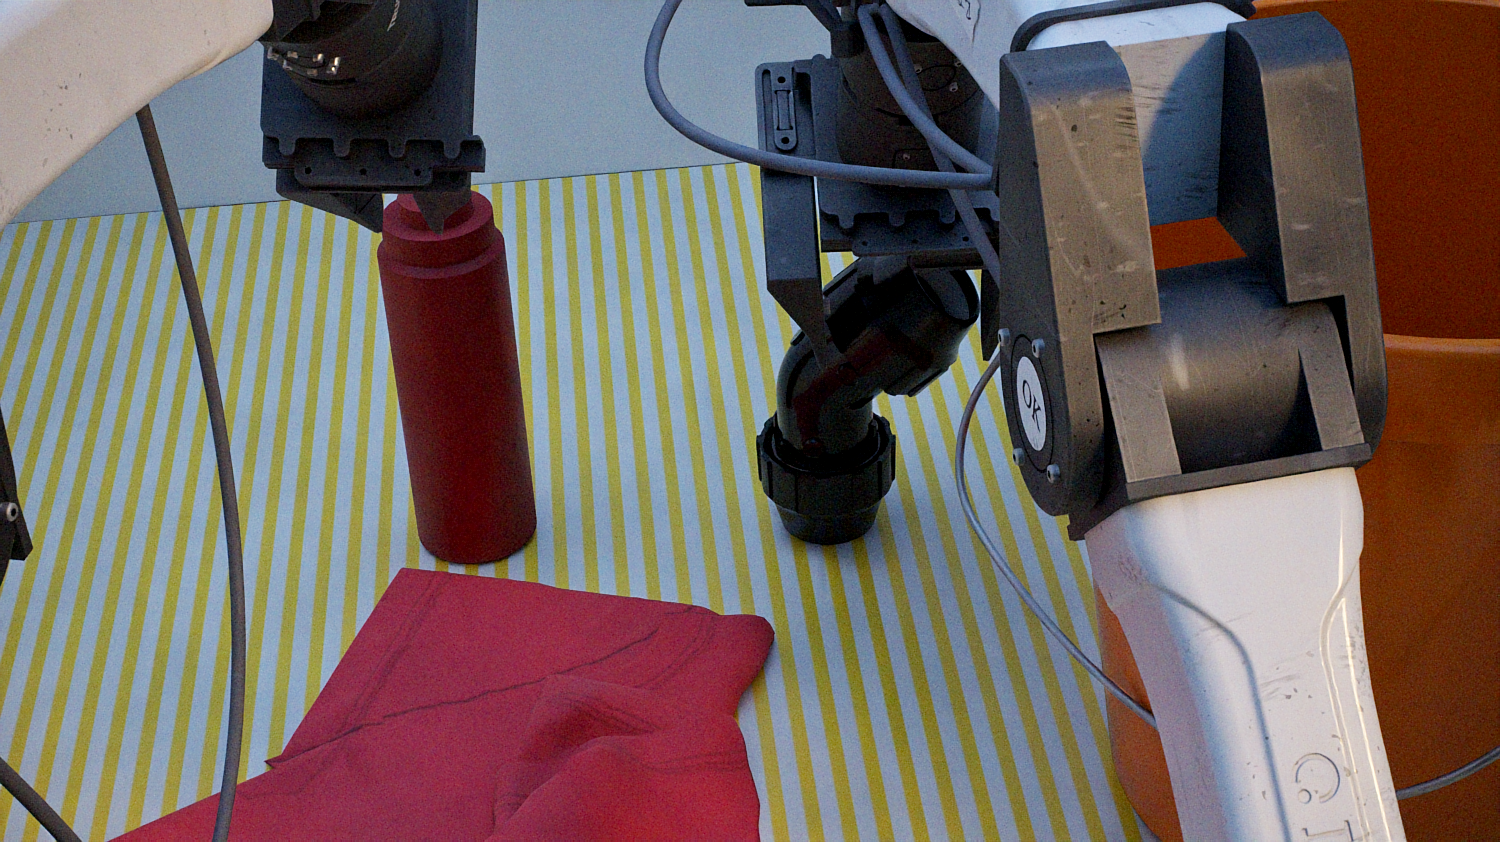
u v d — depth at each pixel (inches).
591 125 56.19
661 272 53.06
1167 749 26.78
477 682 41.75
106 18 25.70
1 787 40.23
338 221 55.61
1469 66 37.33
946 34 31.23
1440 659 32.56
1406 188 38.48
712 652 41.38
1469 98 37.54
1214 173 27.30
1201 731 25.52
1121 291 25.60
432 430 43.03
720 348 50.40
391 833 38.77
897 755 39.88
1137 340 25.86
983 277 41.59
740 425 48.02
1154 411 25.68
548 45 55.02
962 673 41.51
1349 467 26.02
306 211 56.07
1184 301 26.16
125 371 50.71
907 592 43.41
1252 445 26.22
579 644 42.48
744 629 41.71
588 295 52.40
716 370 49.71
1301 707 25.30
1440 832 34.80
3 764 24.50
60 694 42.14
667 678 41.30
